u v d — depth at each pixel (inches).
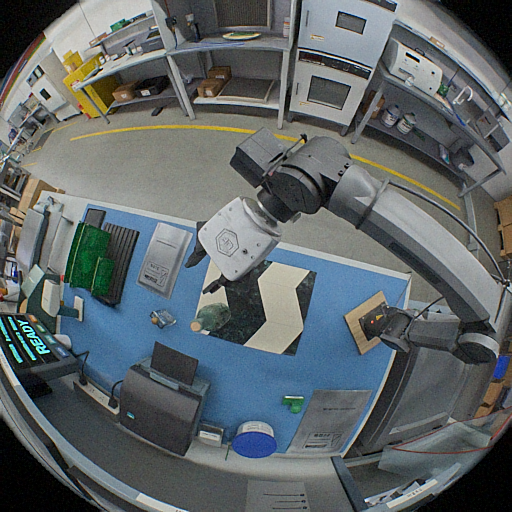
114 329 18.84
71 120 82.28
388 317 15.13
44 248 18.06
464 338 4.08
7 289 14.77
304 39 29.90
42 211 21.11
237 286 12.32
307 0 15.68
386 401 17.48
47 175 69.89
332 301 19.40
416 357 16.55
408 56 21.98
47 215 22.33
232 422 16.45
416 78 26.87
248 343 18.61
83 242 16.32
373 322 16.63
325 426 15.56
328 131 66.47
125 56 40.06
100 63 42.24
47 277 17.18
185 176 62.69
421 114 52.46
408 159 64.32
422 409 15.17
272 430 15.42
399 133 58.26
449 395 14.90
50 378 7.72
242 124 67.46
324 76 41.68
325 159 6.26
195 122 68.67
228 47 33.50
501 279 3.11
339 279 19.86
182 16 25.50
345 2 12.79
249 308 19.38
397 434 13.45
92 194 63.23
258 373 17.93
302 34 28.26
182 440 10.95
